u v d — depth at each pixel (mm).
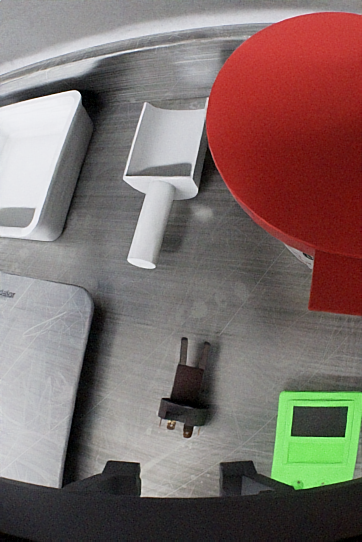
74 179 378
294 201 160
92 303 313
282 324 277
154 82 348
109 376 315
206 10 270
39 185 403
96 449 300
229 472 144
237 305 294
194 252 319
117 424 300
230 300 297
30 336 324
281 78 179
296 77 176
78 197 381
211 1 258
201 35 281
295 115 171
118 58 319
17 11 281
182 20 287
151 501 106
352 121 159
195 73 325
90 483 130
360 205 149
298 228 156
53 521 87
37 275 373
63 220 370
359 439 232
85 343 305
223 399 277
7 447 303
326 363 258
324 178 158
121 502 104
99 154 388
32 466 288
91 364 324
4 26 303
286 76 179
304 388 258
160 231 297
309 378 259
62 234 376
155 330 312
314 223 154
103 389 314
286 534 82
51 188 343
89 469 297
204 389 284
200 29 284
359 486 101
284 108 174
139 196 354
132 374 308
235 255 305
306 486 223
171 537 85
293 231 157
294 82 176
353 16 175
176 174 344
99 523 90
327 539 75
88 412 313
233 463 153
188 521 94
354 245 146
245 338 284
